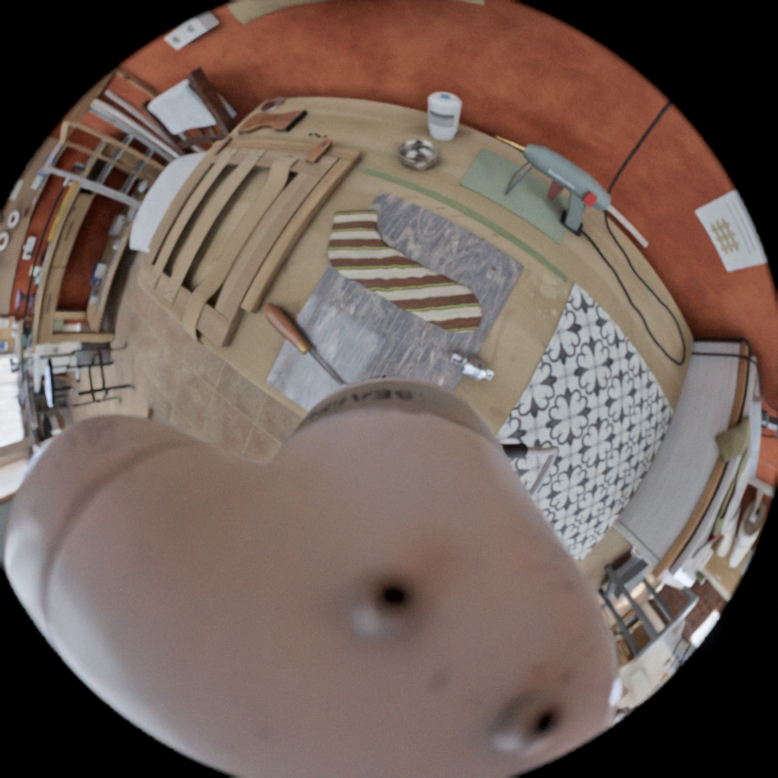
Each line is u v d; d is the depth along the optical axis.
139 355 1.234
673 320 0.252
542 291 0.313
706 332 0.190
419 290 0.329
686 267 0.162
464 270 0.327
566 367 0.321
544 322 0.319
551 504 0.348
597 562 0.943
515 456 0.099
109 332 1.229
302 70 0.211
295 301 0.371
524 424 0.342
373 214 0.325
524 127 0.220
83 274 0.919
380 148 0.314
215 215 0.349
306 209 0.330
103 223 0.843
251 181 0.354
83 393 0.826
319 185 0.321
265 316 0.381
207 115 0.275
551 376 0.327
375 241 0.331
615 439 0.315
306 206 0.329
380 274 0.332
